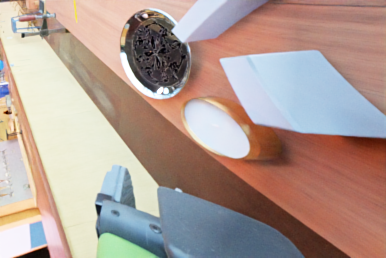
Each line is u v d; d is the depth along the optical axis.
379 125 0.365
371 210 0.405
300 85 0.368
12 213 4.310
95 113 3.234
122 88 2.664
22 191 4.359
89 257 1.940
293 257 0.110
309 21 0.383
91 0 0.890
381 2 0.355
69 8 1.104
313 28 0.381
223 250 0.106
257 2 0.401
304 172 0.427
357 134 0.360
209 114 0.475
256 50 0.422
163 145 2.198
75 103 3.428
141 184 2.379
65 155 2.666
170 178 2.212
